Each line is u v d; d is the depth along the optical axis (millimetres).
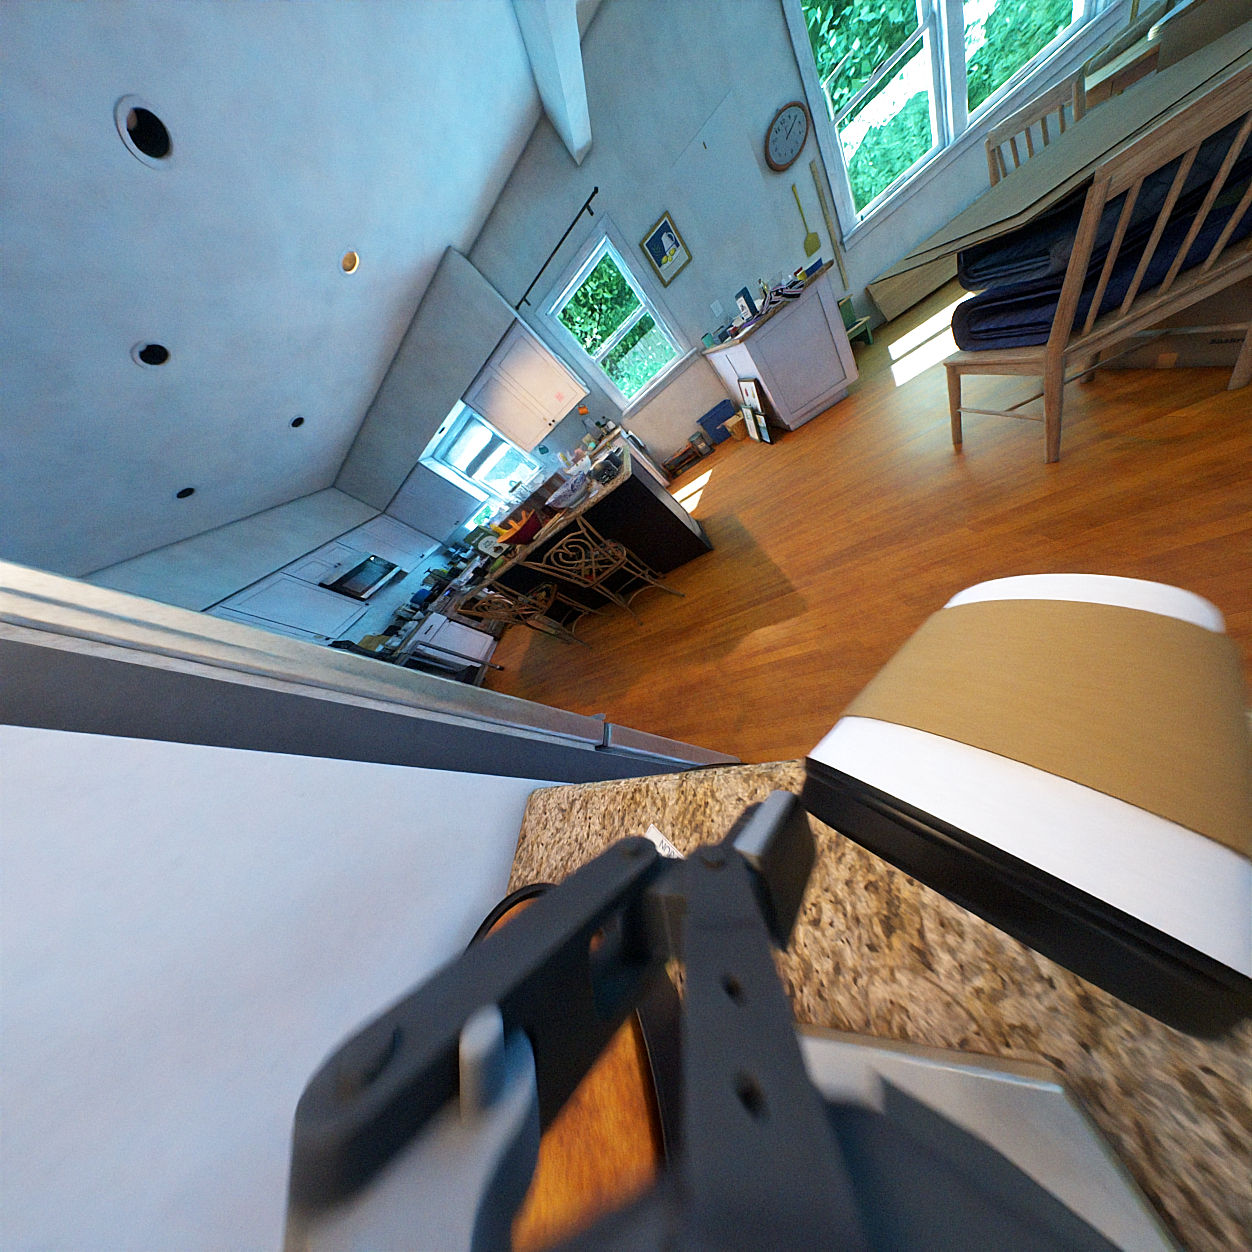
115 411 1417
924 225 2274
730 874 59
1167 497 813
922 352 1997
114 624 278
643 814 290
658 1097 146
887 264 2431
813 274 1721
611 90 1855
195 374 1555
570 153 2023
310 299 1707
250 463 2340
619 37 1731
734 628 1484
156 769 229
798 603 1342
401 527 4073
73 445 1396
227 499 2456
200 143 1016
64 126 826
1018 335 943
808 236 2315
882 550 1249
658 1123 146
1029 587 82
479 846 340
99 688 254
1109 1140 106
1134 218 678
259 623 2474
